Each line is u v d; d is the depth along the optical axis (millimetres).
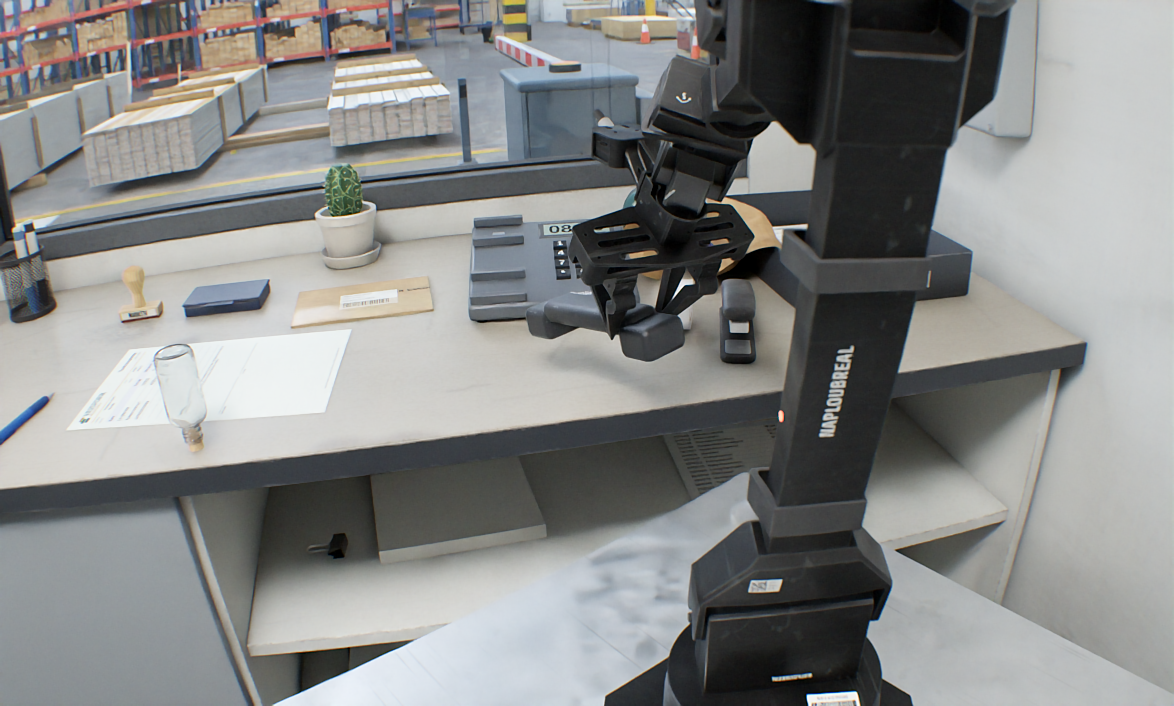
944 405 1218
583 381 872
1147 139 770
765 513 383
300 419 819
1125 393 864
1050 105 921
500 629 619
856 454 355
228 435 793
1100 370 905
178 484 743
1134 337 840
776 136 1401
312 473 768
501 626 622
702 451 1253
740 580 399
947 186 1180
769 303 1044
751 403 836
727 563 409
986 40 259
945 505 1097
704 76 476
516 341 968
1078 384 949
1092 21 812
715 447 1262
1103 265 878
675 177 620
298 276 1211
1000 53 262
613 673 574
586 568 682
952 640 573
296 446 772
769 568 393
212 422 817
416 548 1045
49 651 807
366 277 1189
